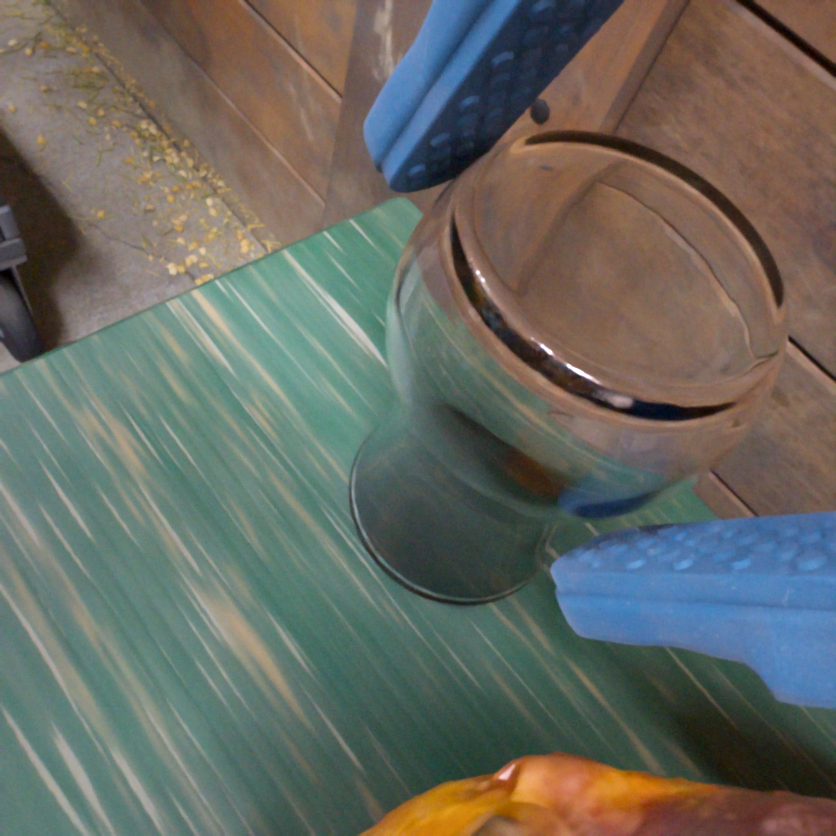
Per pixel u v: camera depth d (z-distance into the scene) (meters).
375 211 0.214
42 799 0.124
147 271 0.844
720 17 0.386
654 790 0.084
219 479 0.161
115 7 0.927
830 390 0.444
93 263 0.831
